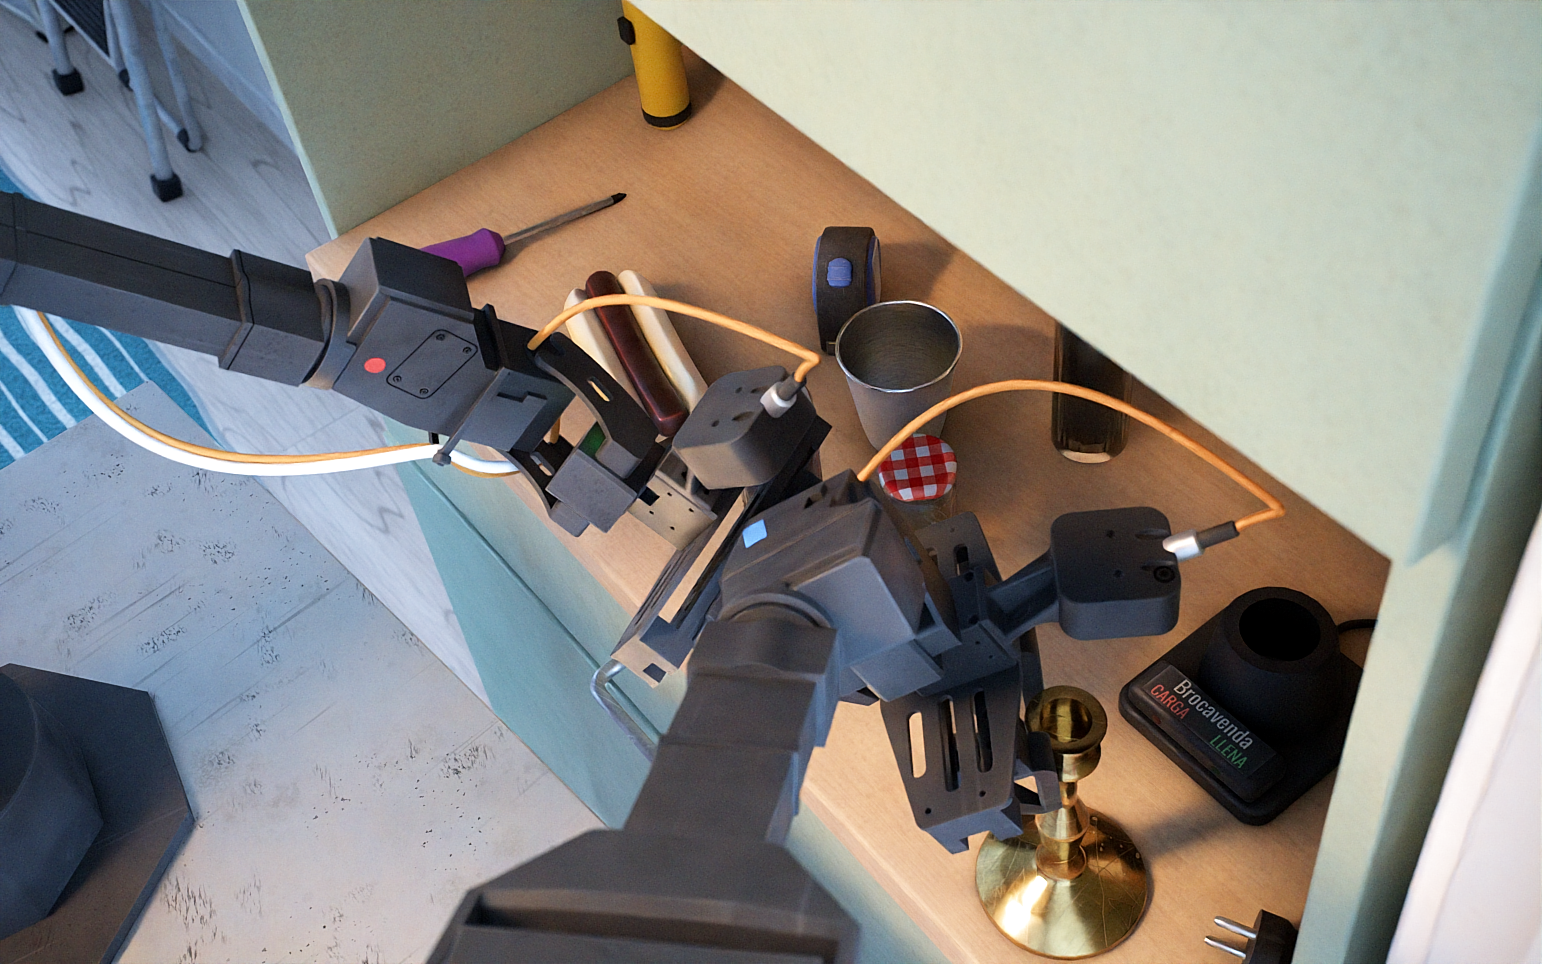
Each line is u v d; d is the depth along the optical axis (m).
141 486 1.106
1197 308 0.464
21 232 0.689
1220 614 0.998
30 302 0.692
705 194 1.288
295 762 0.967
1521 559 0.498
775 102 0.591
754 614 0.607
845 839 0.968
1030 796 0.821
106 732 0.982
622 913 0.455
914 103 0.521
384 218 1.307
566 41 1.330
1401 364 0.414
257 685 1.002
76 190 2.796
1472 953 0.542
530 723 1.641
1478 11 0.345
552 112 1.360
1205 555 1.041
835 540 0.622
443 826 0.932
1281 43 0.390
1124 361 0.504
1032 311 1.180
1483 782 0.500
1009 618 0.741
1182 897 0.911
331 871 0.923
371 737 0.971
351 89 1.237
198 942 0.906
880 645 0.612
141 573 1.062
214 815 0.952
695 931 0.453
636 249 1.259
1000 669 0.754
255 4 1.158
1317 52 0.383
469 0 1.256
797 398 0.749
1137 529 0.726
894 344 1.110
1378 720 0.539
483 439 0.813
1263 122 0.407
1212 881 0.914
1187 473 1.081
